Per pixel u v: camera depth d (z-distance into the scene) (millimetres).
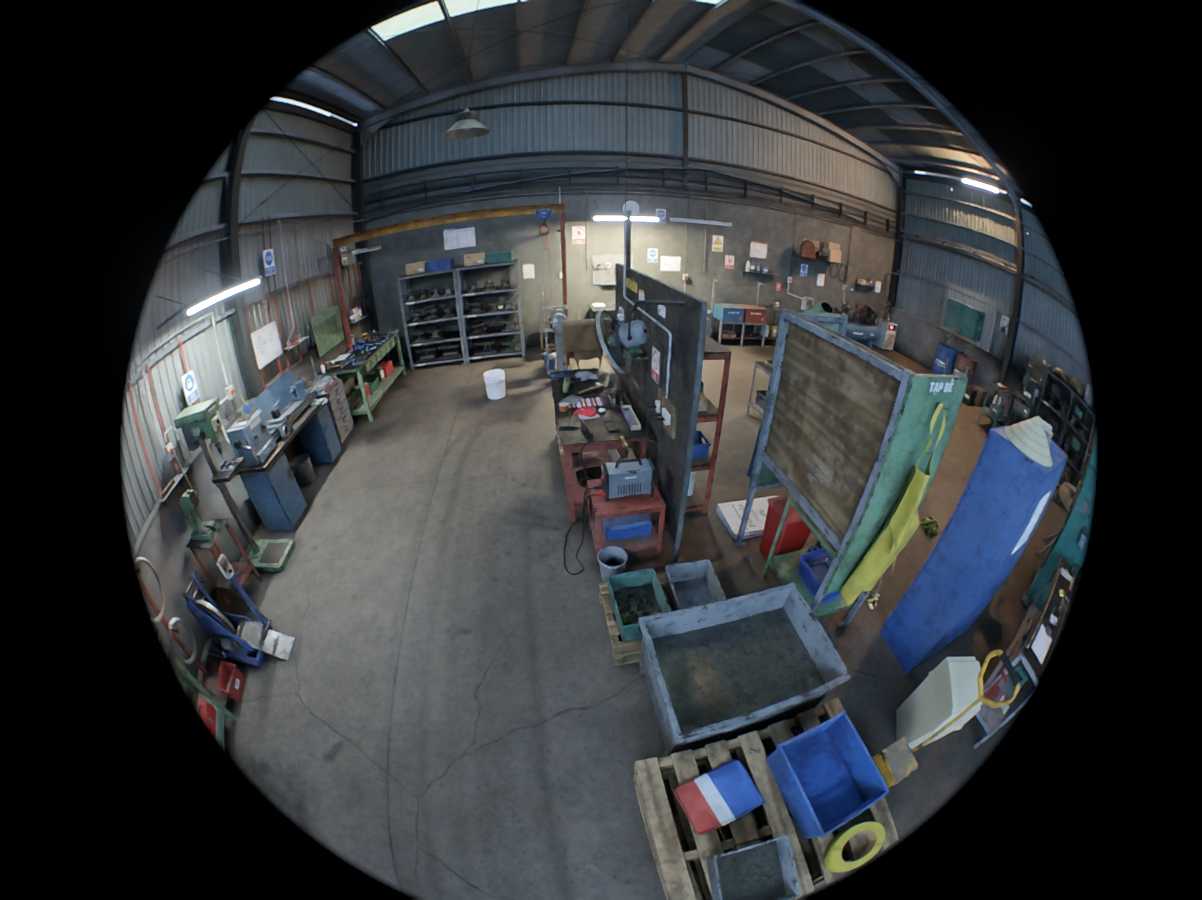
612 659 2304
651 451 3327
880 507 1670
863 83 3362
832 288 8204
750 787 1228
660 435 3022
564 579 2883
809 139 6150
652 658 1761
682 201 6746
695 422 2377
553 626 2519
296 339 4064
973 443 4601
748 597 2057
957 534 1638
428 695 1987
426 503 3611
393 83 3663
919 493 1544
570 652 2346
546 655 2321
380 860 894
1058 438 3607
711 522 3413
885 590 2585
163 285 1363
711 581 2565
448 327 7249
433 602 2628
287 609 2338
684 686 1784
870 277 8061
